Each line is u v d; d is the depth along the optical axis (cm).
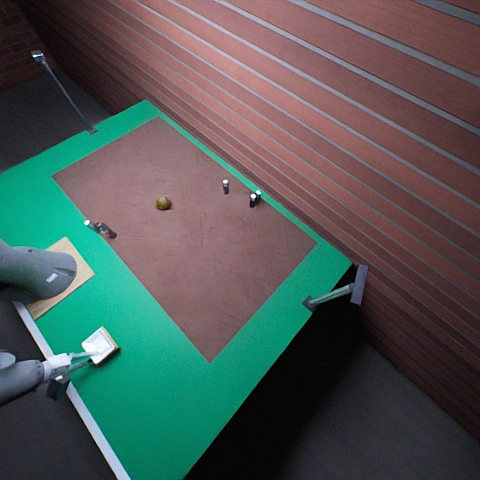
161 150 138.5
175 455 77.5
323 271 108.5
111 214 117.6
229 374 88.5
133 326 94.7
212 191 126.5
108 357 89.5
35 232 111.7
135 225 115.4
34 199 120.0
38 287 90.3
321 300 87.2
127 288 101.5
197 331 94.7
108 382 85.9
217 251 110.8
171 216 118.5
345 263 110.7
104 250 109.0
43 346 90.6
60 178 126.5
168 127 147.6
